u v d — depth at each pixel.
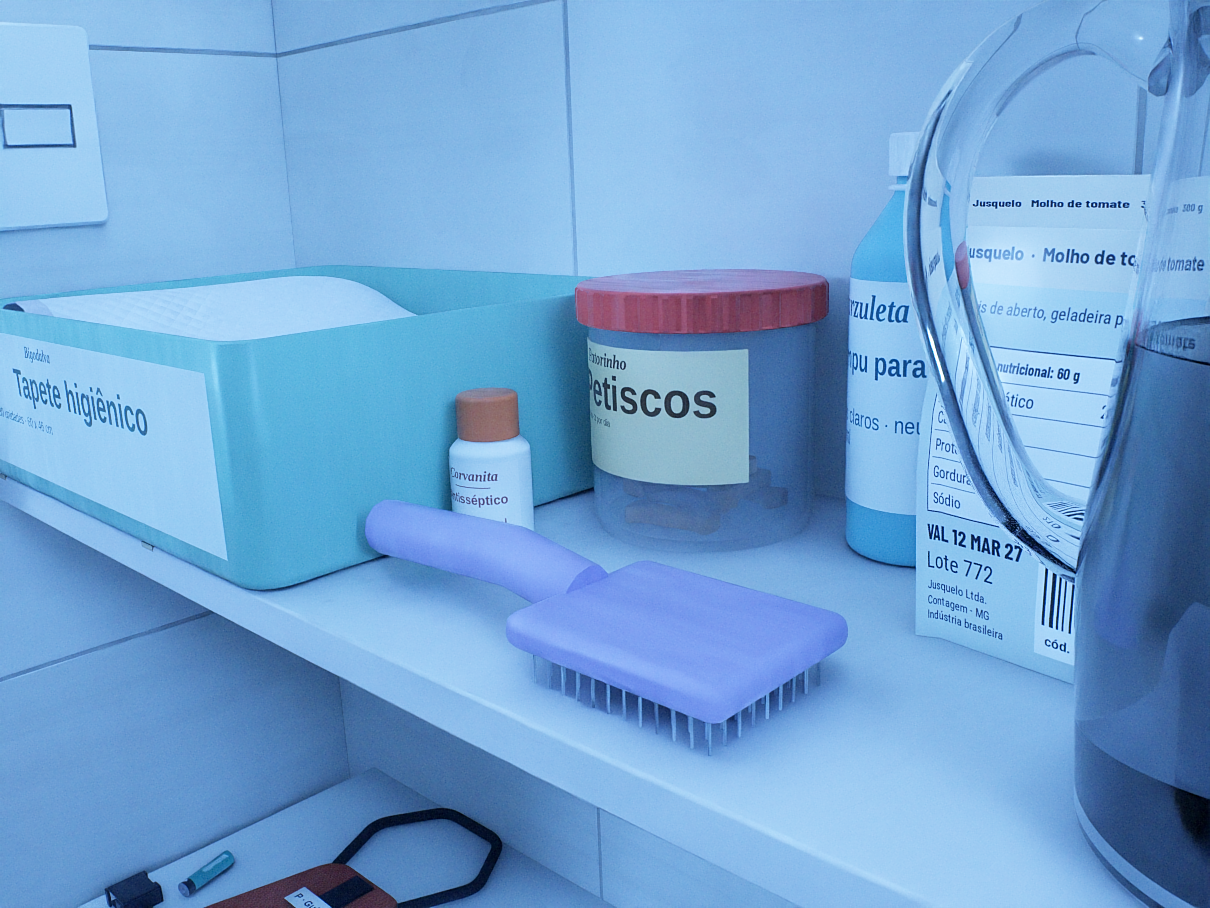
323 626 0.388
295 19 0.747
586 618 0.326
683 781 0.280
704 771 0.284
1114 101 0.397
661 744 0.299
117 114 0.697
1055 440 0.312
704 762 0.289
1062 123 0.411
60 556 0.712
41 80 0.651
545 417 0.511
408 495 0.458
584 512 0.510
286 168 0.792
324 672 0.882
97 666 0.741
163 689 0.780
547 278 0.621
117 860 0.770
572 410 0.523
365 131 0.717
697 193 0.539
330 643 0.385
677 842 0.280
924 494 0.349
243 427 0.401
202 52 0.733
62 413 0.518
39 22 0.653
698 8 0.516
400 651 0.364
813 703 0.318
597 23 0.561
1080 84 0.404
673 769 0.286
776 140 0.502
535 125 0.607
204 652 0.800
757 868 0.262
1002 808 0.261
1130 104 0.393
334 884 0.721
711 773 0.283
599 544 0.464
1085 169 0.409
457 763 0.796
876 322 0.406
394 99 0.689
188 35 0.723
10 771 0.706
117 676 0.752
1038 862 0.240
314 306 0.663
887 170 0.466
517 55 0.606
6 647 0.693
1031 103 0.418
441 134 0.664
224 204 0.761
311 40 0.739
